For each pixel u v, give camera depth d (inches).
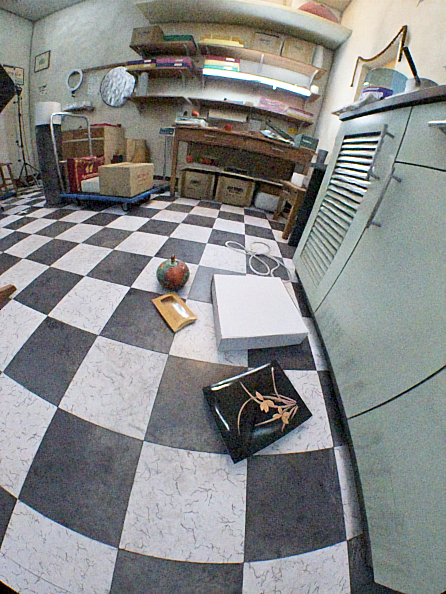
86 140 63.65
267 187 75.50
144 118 72.44
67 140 65.16
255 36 42.32
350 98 41.96
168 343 20.63
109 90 60.32
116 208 54.11
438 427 4.92
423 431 5.70
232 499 8.35
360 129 17.52
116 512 5.58
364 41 27.38
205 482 9.37
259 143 59.99
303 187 49.59
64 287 23.15
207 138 59.83
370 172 14.72
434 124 6.61
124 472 8.53
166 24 42.55
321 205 28.63
